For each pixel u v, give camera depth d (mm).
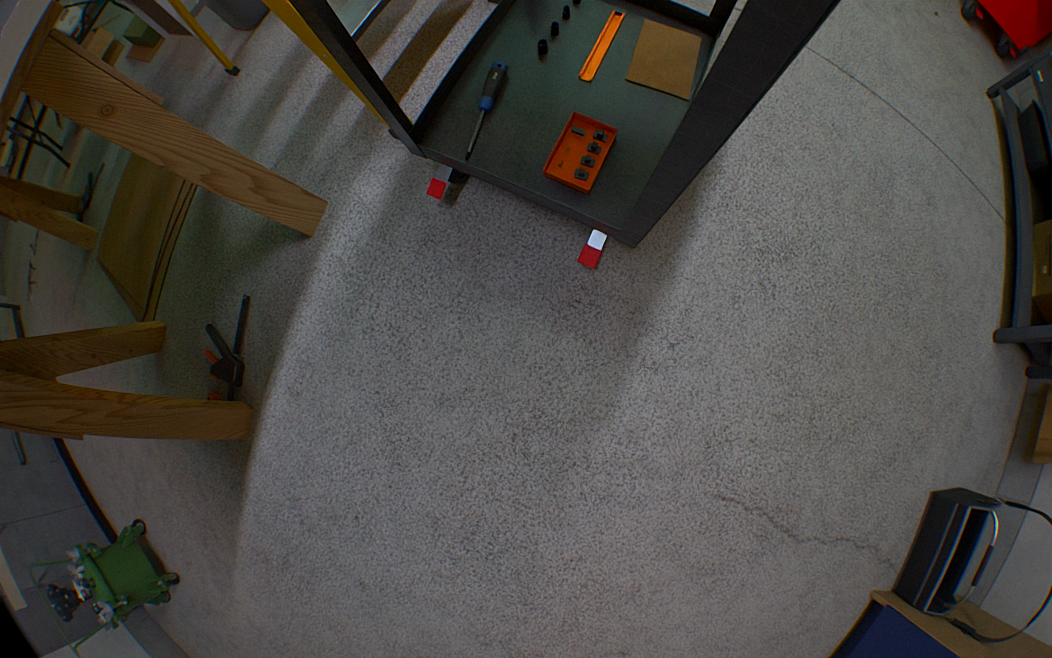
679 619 649
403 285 752
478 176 628
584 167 631
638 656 635
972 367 698
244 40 865
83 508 533
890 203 761
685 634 641
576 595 665
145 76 889
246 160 557
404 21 840
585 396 721
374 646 639
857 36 832
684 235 756
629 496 694
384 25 841
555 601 663
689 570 667
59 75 151
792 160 775
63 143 906
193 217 786
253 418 718
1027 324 599
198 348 740
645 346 731
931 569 508
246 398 724
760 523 677
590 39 673
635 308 740
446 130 652
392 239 764
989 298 722
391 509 694
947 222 754
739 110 212
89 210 818
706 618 646
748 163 775
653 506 690
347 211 774
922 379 703
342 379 730
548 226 762
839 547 656
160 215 767
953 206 760
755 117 789
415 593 666
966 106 809
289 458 707
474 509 694
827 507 674
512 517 692
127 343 578
